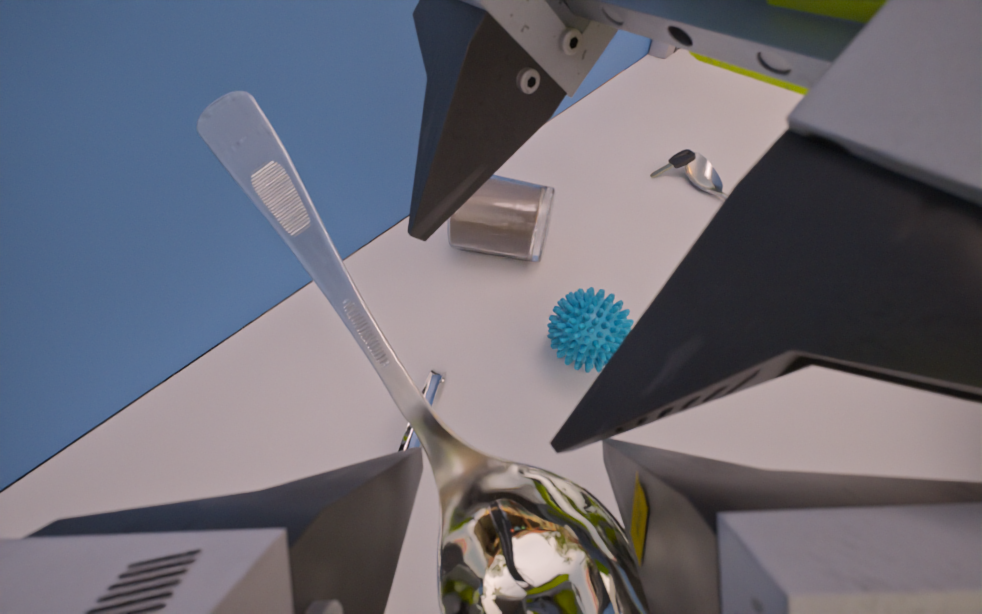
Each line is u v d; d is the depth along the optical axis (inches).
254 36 10.45
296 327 14.53
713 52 2.99
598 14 3.75
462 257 16.87
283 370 13.41
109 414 12.27
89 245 9.88
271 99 11.52
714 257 2.07
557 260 16.79
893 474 11.41
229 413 12.44
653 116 24.85
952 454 11.78
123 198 9.96
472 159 4.61
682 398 2.23
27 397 10.41
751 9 2.60
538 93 4.50
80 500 10.85
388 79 14.22
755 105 25.89
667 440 11.99
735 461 11.61
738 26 2.64
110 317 11.01
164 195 10.61
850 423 12.36
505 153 4.78
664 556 2.36
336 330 14.45
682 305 2.20
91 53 8.35
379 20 12.90
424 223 4.83
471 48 3.83
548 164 21.38
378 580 2.77
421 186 4.59
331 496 2.33
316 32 11.59
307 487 2.59
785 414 12.53
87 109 8.71
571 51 4.26
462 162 4.56
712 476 2.32
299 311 14.99
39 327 9.90
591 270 16.43
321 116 12.94
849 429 12.24
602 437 2.87
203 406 12.58
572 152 22.15
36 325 9.83
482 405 12.66
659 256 16.98
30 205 8.74
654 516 2.50
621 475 3.31
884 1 2.00
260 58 10.80
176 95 9.79
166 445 11.80
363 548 2.55
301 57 11.60
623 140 23.00
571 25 4.20
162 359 12.74
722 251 2.04
